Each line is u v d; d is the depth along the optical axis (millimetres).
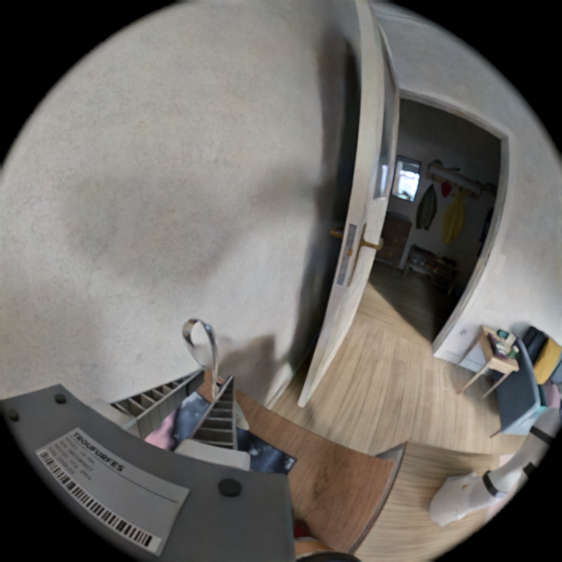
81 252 126
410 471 273
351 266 538
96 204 124
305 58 236
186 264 277
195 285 308
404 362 1393
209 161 233
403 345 1559
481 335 1023
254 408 321
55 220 83
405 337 1646
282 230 499
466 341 1198
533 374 402
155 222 204
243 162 290
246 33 100
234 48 120
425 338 1630
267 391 909
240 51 131
